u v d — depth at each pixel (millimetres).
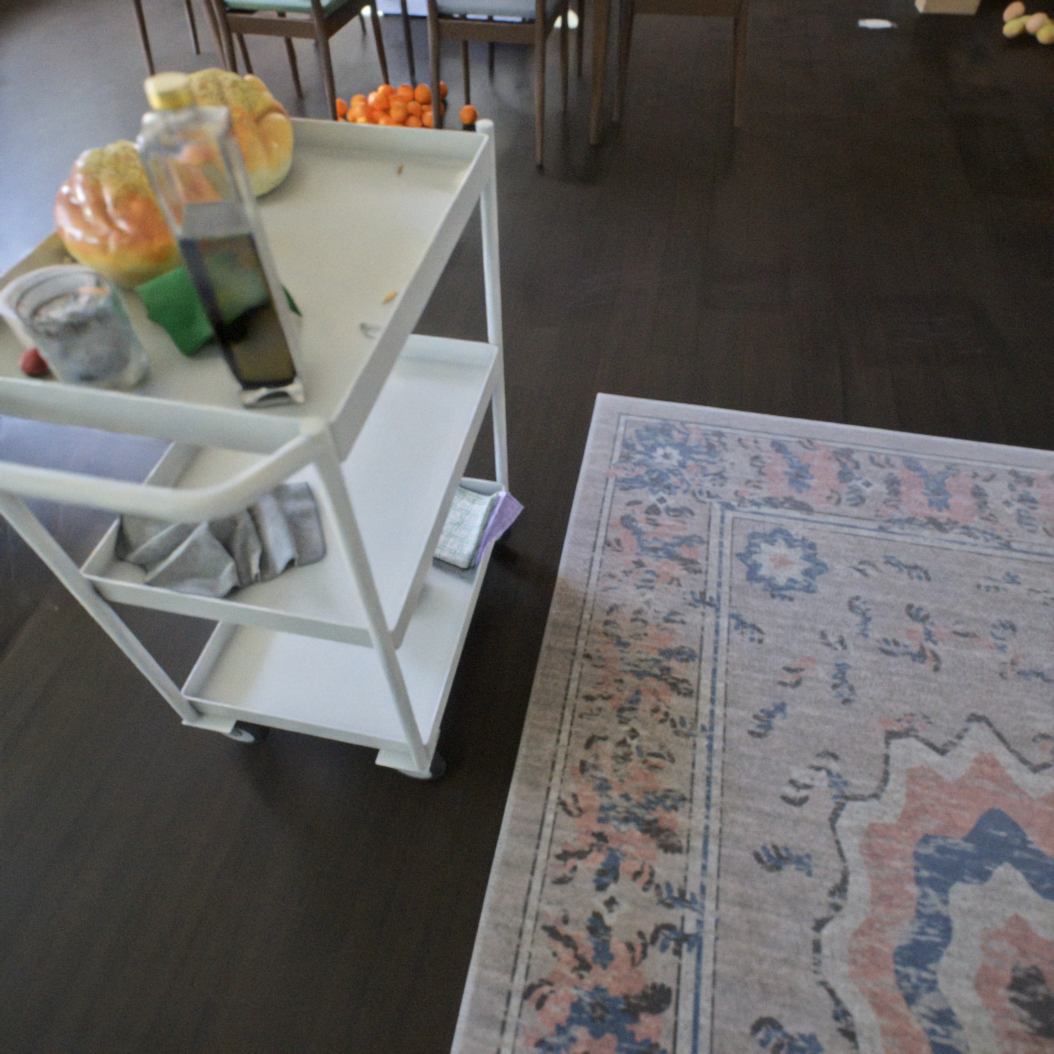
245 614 895
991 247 2306
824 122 2894
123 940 1108
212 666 1250
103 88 3186
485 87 3149
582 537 1583
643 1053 1010
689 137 2822
